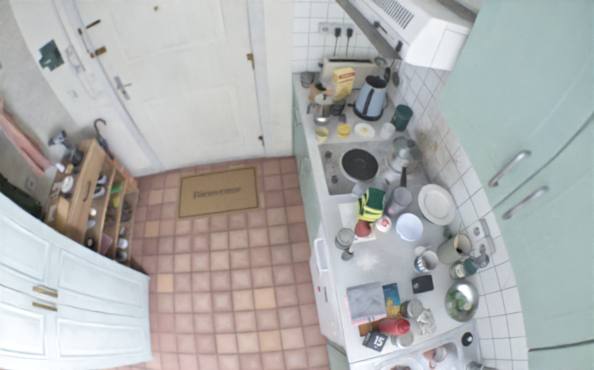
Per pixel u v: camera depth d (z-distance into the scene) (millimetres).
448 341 756
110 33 884
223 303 1621
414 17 394
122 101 1347
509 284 617
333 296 942
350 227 984
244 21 1102
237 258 1791
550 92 222
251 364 1419
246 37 1197
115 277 1184
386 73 1283
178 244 1812
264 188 2087
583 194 189
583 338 139
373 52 1380
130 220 1746
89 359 706
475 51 371
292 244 1863
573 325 173
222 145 2006
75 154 1101
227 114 1708
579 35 116
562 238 234
